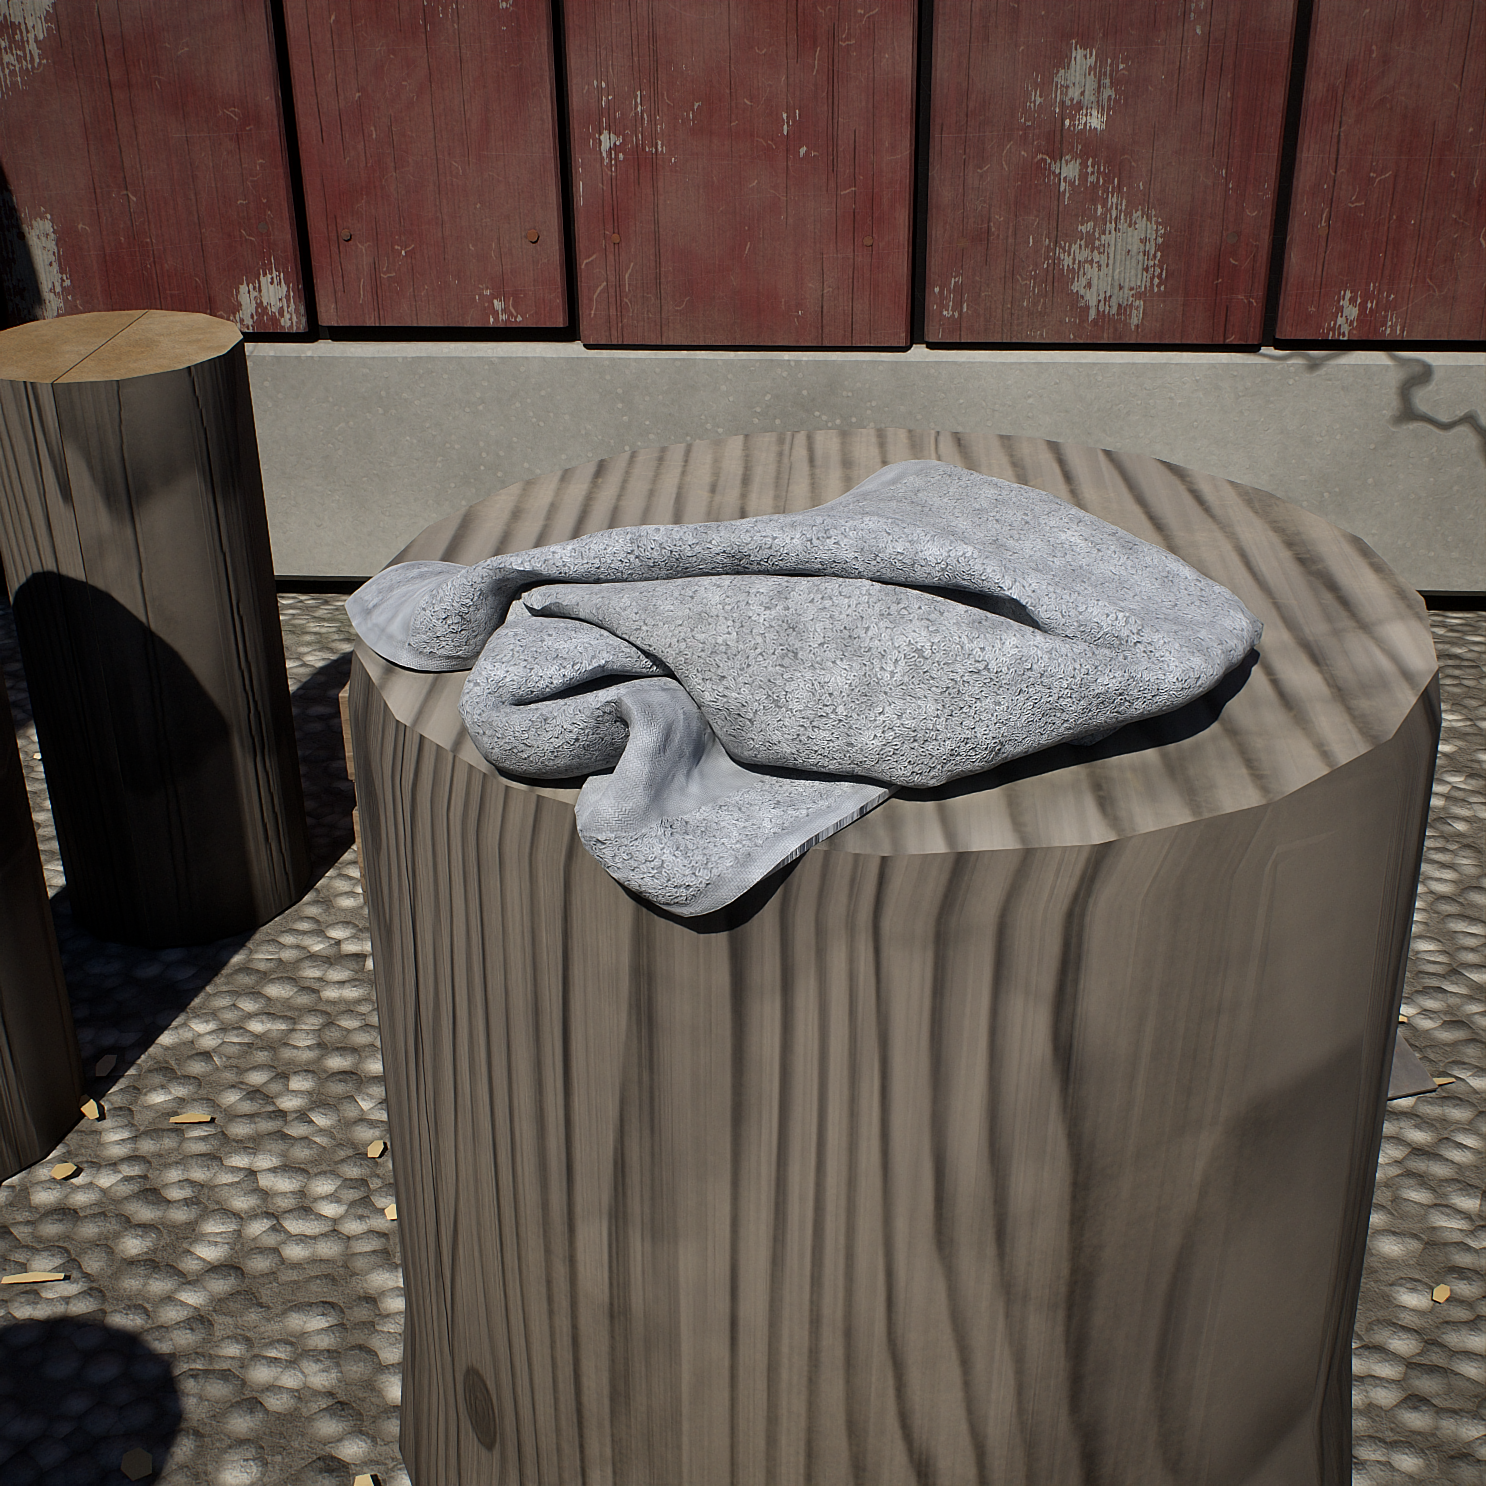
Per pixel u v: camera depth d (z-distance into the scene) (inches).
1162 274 61.34
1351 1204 28.17
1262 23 57.83
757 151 60.52
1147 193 60.25
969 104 59.43
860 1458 25.46
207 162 61.79
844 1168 23.49
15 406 41.88
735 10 58.70
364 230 62.47
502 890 23.80
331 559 67.75
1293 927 23.69
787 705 22.10
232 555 44.86
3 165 62.28
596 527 31.01
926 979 22.27
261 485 46.00
